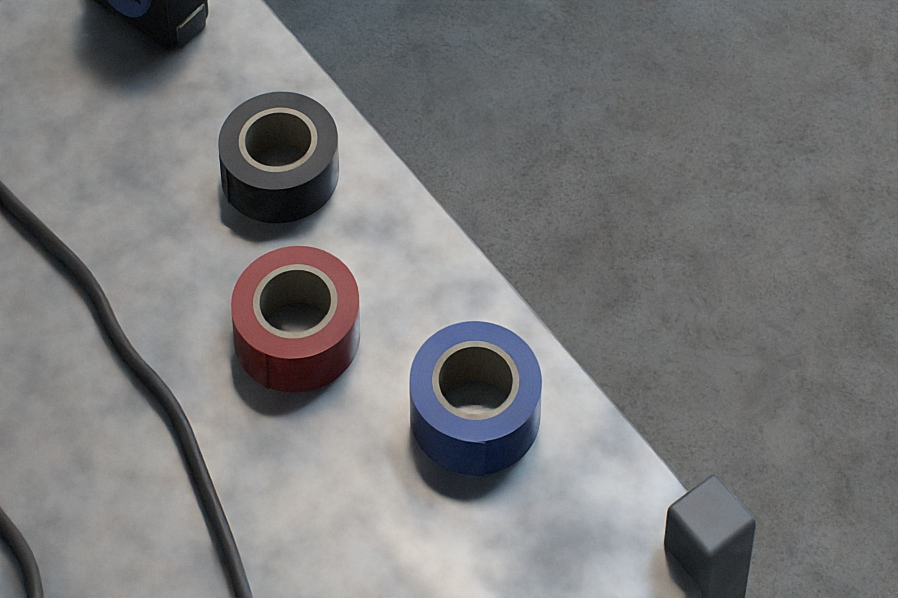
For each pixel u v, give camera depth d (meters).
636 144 2.366
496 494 0.892
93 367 0.937
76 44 1.079
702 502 0.864
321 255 0.955
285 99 1.023
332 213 1.000
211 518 0.876
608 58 2.460
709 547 0.849
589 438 0.912
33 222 0.986
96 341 0.947
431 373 0.910
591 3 2.525
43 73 1.065
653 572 0.866
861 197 2.313
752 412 2.113
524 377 0.909
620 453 0.907
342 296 0.939
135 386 0.930
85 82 1.060
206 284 0.970
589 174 2.334
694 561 0.857
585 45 2.475
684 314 2.199
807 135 2.377
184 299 0.964
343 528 0.880
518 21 2.503
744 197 2.312
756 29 2.496
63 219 0.997
